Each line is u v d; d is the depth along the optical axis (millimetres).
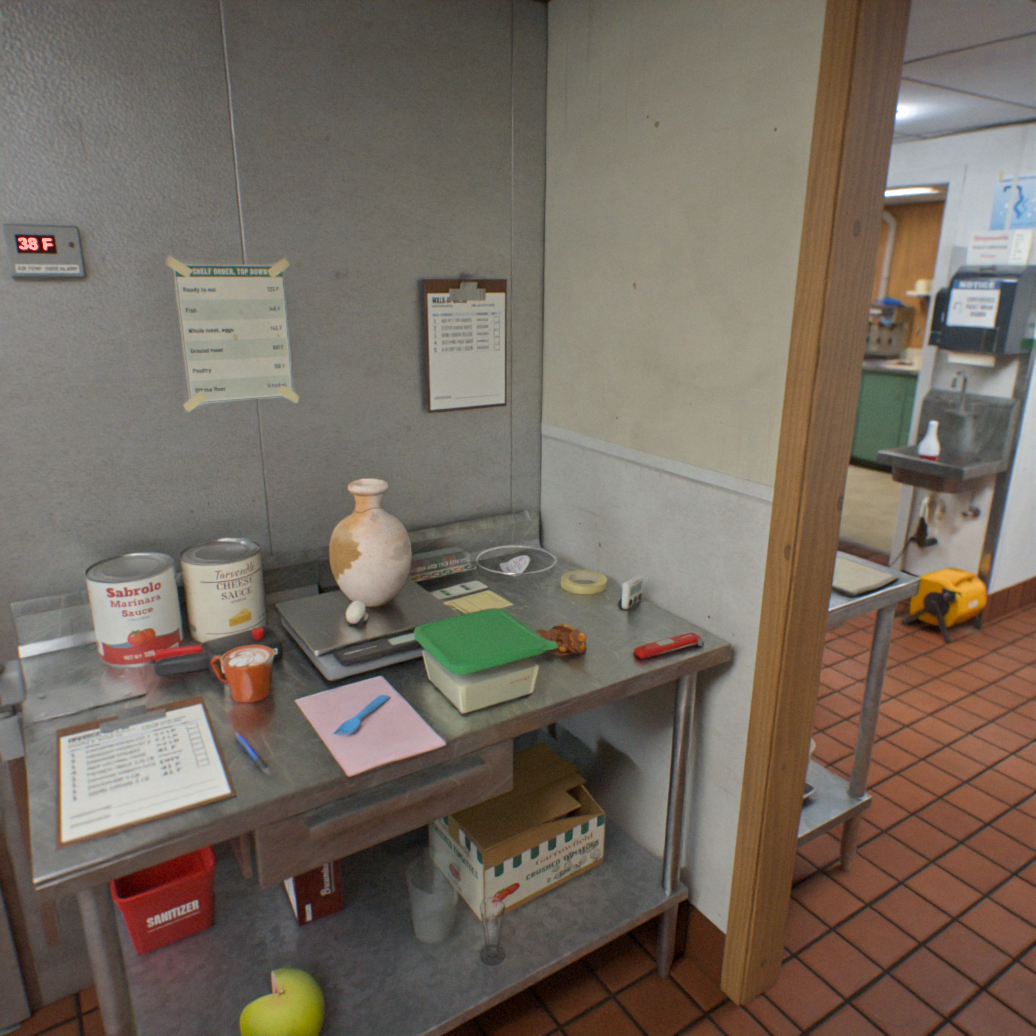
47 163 1402
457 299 1878
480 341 1944
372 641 1490
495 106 1829
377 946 1636
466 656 1320
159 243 1529
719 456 1602
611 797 2132
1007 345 3289
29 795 1124
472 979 1560
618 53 1666
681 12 1505
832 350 1375
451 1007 1500
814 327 1352
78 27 1376
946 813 2459
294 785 1148
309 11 1567
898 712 3028
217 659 1394
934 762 2717
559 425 2065
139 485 1622
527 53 1838
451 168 1810
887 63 1265
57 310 1466
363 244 1745
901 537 4050
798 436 1415
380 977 1564
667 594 1805
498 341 1972
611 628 1664
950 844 2325
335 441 1827
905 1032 1745
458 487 2041
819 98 1277
